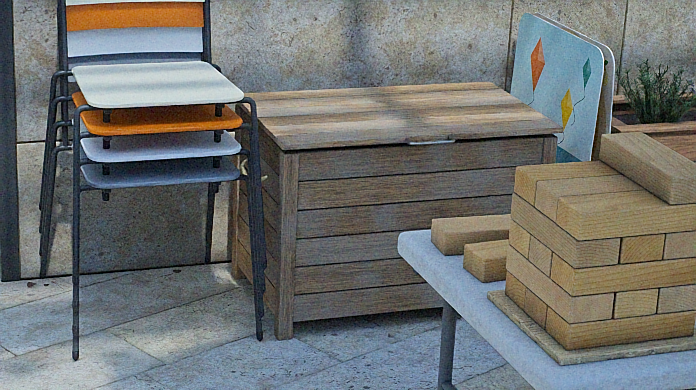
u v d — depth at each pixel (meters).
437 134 3.830
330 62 4.280
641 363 2.127
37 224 4.143
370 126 3.869
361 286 3.918
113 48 3.938
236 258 4.231
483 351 3.880
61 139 4.091
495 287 2.367
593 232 2.073
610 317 2.133
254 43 4.183
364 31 4.284
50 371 3.654
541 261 2.179
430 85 4.284
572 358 2.109
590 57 4.009
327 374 3.711
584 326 2.122
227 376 3.675
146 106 3.566
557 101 4.190
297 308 3.875
